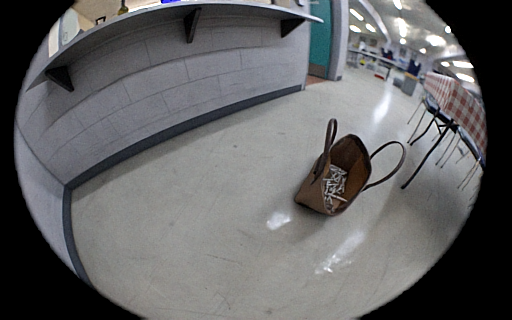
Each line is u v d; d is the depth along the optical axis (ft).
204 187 2.183
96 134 1.917
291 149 2.774
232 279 0.982
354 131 3.112
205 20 1.939
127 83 1.907
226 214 1.807
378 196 1.693
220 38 2.416
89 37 0.538
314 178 1.525
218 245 1.415
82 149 1.749
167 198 1.987
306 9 2.738
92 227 1.127
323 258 1.121
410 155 2.223
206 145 2.987
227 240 1.482
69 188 1.559
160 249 1.245
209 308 0.473
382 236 1.094
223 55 2.747
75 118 1.389
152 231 1.471
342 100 4.550
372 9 7.814
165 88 2.487
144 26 1.360
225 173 2.403
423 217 0.923
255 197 2.020
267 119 3.648
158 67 2.121
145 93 2.274
